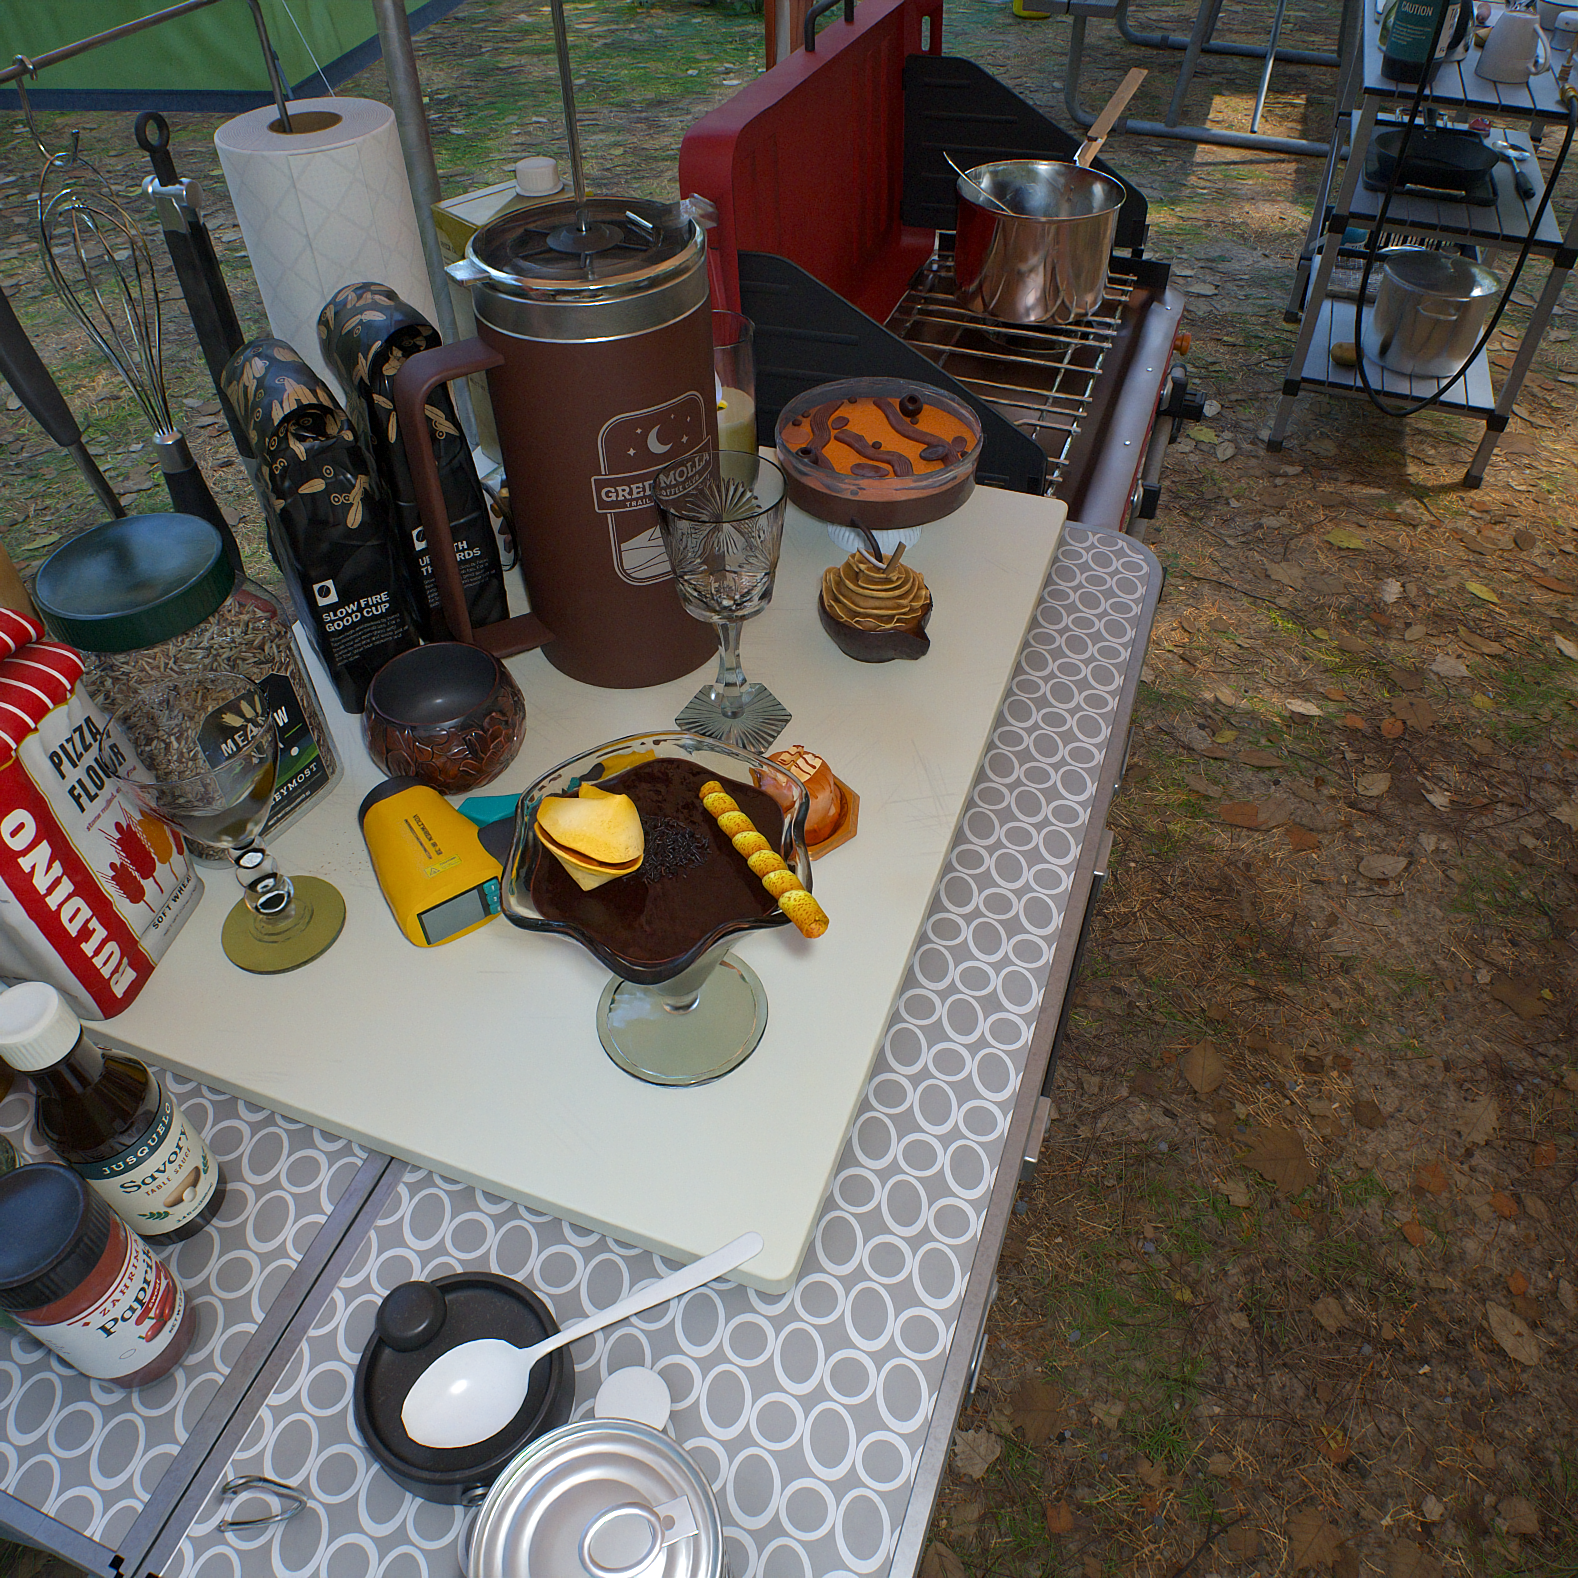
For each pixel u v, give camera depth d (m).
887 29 1.222
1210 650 2.035
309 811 0.663
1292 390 2.392
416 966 0.589
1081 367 1.167
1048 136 1.297
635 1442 0.356
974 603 0.790
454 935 0.594
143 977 0.576
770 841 0.488
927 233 1.428
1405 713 1.916
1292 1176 1.364
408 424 0.595
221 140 0.658
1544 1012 1.512
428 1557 0.424
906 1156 0.536
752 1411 0.460
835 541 0.836
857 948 0.594
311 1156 0.537
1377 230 2.104
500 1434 0.437
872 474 0.774
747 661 0.750
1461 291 2.250
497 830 0.602
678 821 0.496
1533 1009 1.517
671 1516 0.340
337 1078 0.545
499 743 0.645
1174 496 2.373
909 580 0.724
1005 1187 0.524
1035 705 0.746
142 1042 0.558
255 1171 0.532
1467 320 2.290
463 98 4.330
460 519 0.703
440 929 0.583
